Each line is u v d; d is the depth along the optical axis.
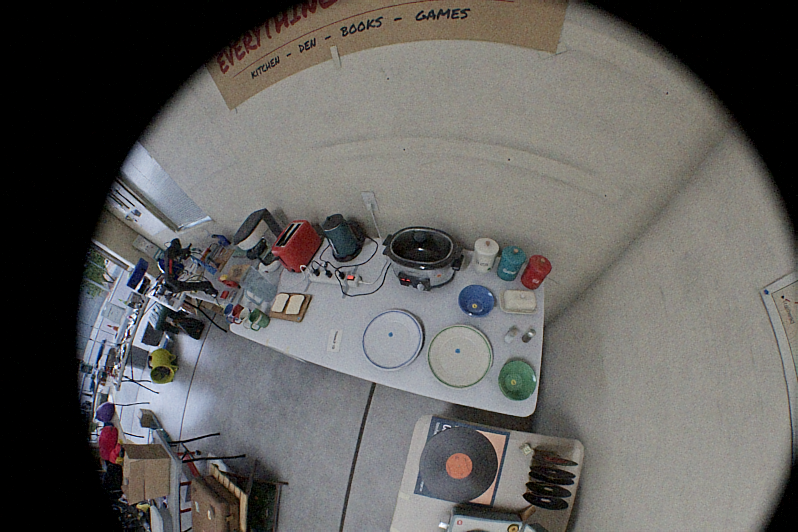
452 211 0.819
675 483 0.278
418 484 0.654
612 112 0.247
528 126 0.394
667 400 0.400
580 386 0.934
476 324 0.847
